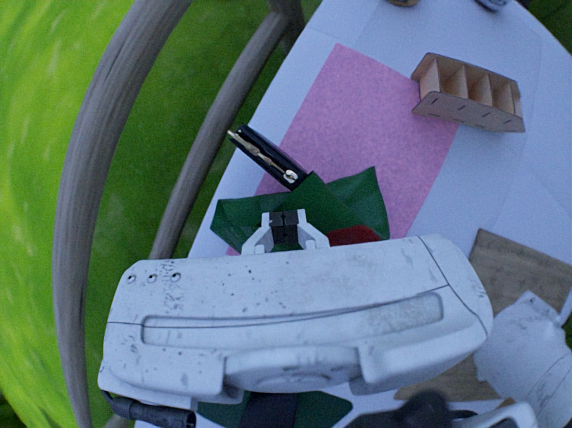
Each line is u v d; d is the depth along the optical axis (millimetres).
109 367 77
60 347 430
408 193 285
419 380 87
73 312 409
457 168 272
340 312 98
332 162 296
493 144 257
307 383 81
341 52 275
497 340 243
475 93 226
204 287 112
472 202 273
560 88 208
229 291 109
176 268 122
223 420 390
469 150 266
